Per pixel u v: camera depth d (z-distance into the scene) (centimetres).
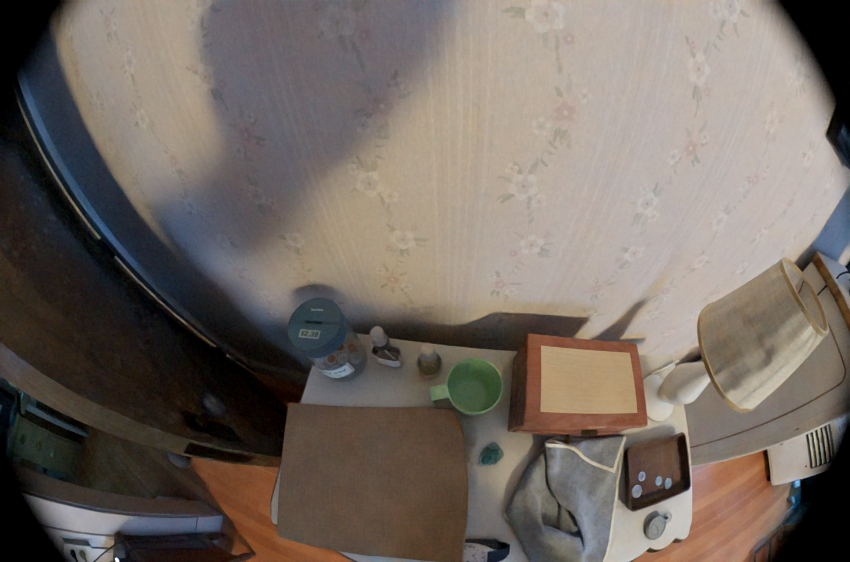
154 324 47.5
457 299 44.1
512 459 34.2
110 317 26.1
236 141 23.9
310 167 26.9
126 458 74.0
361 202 30.4
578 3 10.5
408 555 24.3
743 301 15.4
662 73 12.1
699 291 33.0
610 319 43.9
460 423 37.5
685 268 29.6
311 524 27.8
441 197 28.6
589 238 29.6
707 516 39.0
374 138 23.7
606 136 19.1
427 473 33.9
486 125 21.3
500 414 39.6
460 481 32.2
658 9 7.7
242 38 14.4
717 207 19.7
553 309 43.2
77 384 9.4
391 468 34.7
